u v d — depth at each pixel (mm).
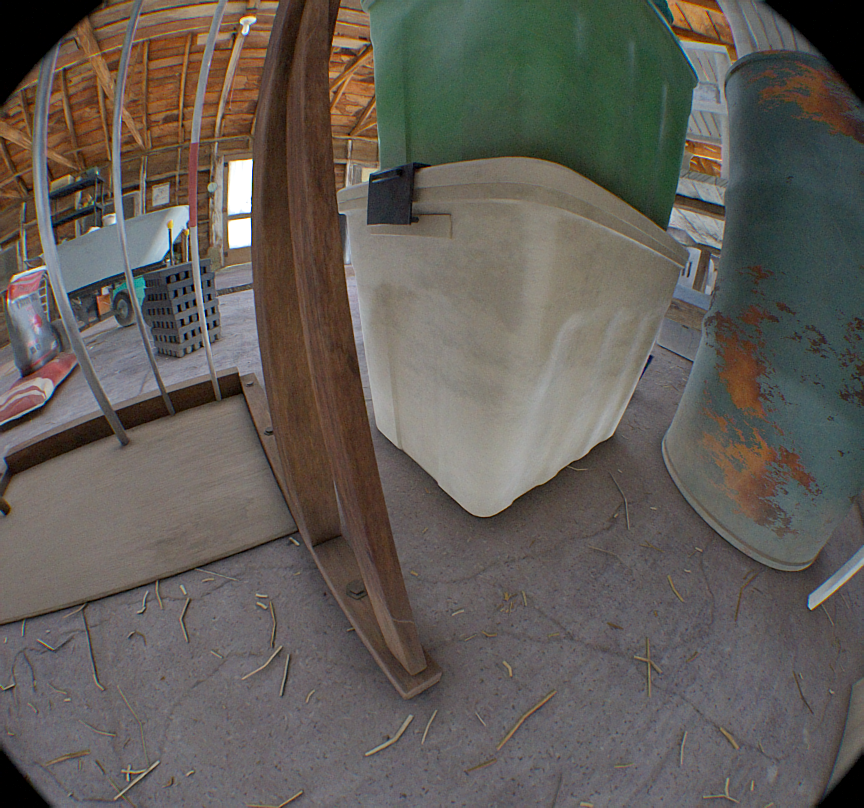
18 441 474
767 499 369
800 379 288
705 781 122
